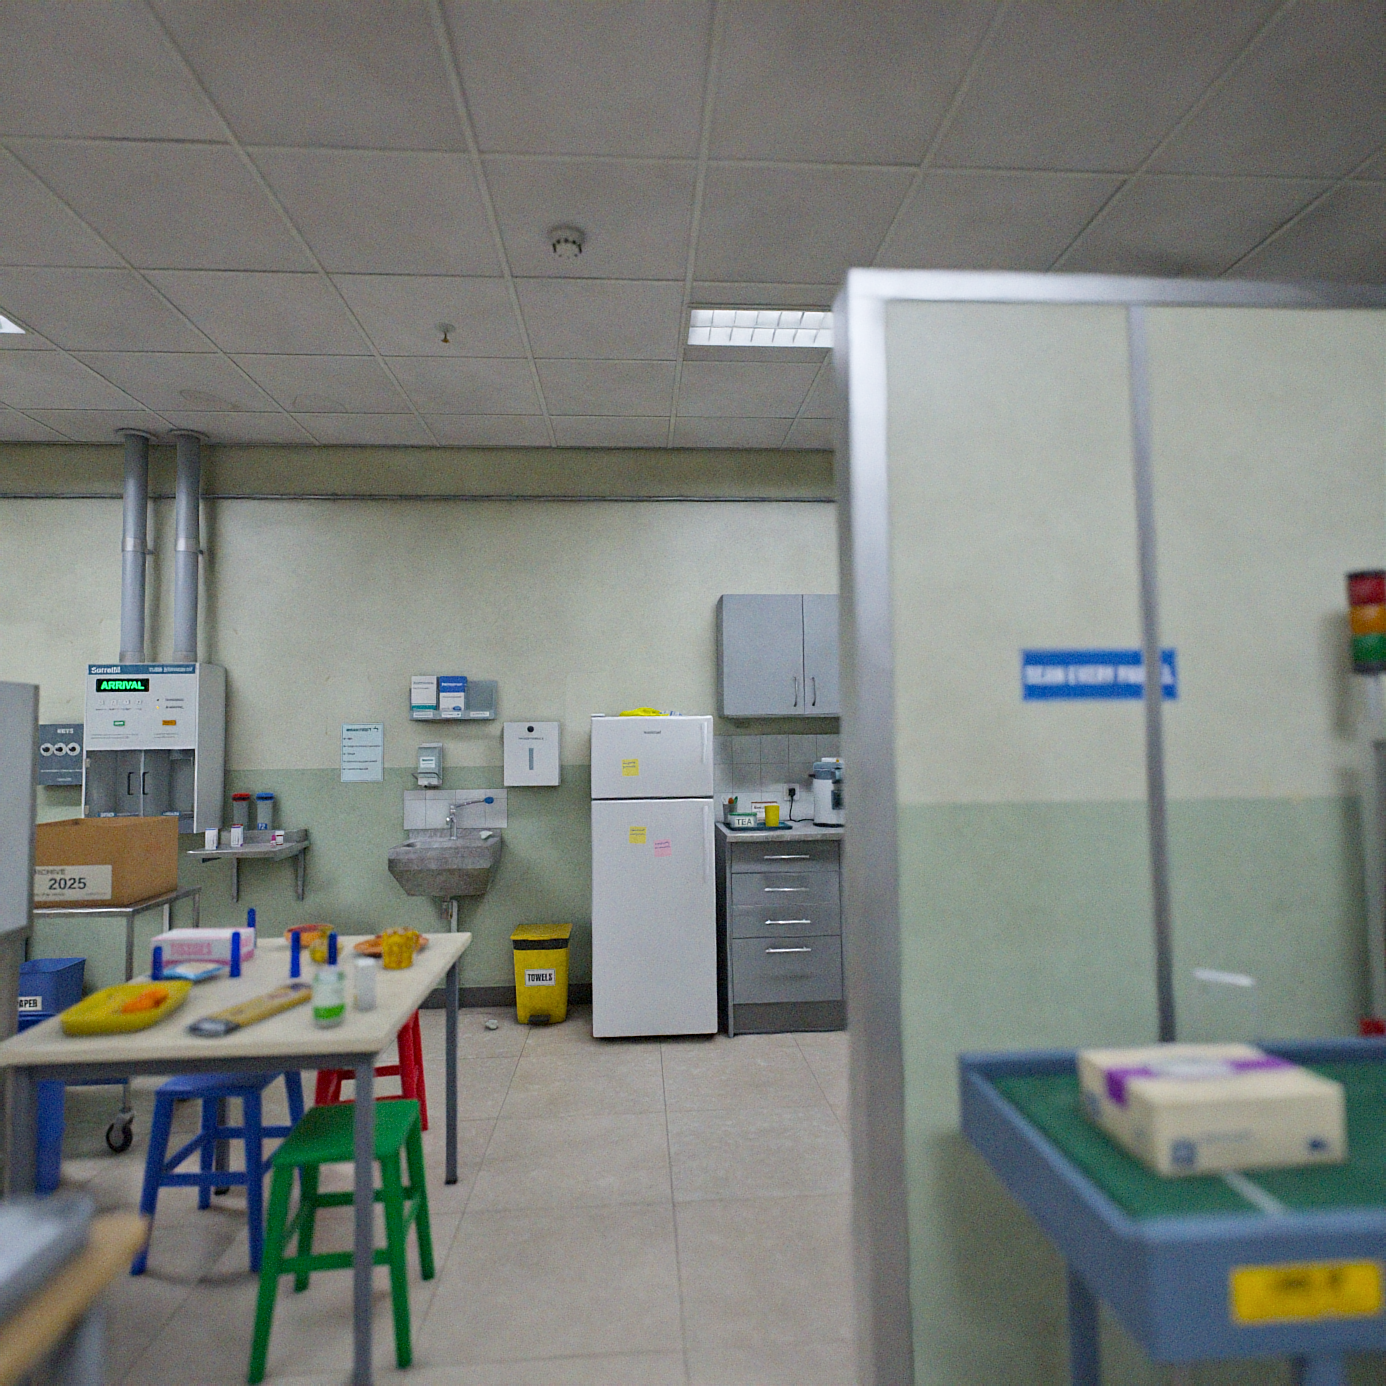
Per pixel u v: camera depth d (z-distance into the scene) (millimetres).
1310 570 1605
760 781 4460
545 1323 1958
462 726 4379
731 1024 3812
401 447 4437
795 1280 2102
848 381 1574
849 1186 2538
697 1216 2389
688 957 3766
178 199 2412
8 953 2285
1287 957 1561
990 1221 1499
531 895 4356
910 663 1544
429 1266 2122
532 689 4413
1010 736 1549
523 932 4097
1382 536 1618
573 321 3144
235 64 1937
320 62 1934
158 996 1911
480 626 4413
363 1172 1757
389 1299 2050
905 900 1520
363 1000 1916
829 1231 2308
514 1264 2181
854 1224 1591
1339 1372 888
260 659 4332
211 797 4154
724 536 4523
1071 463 1585
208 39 1867
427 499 4431
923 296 1578
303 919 4276
